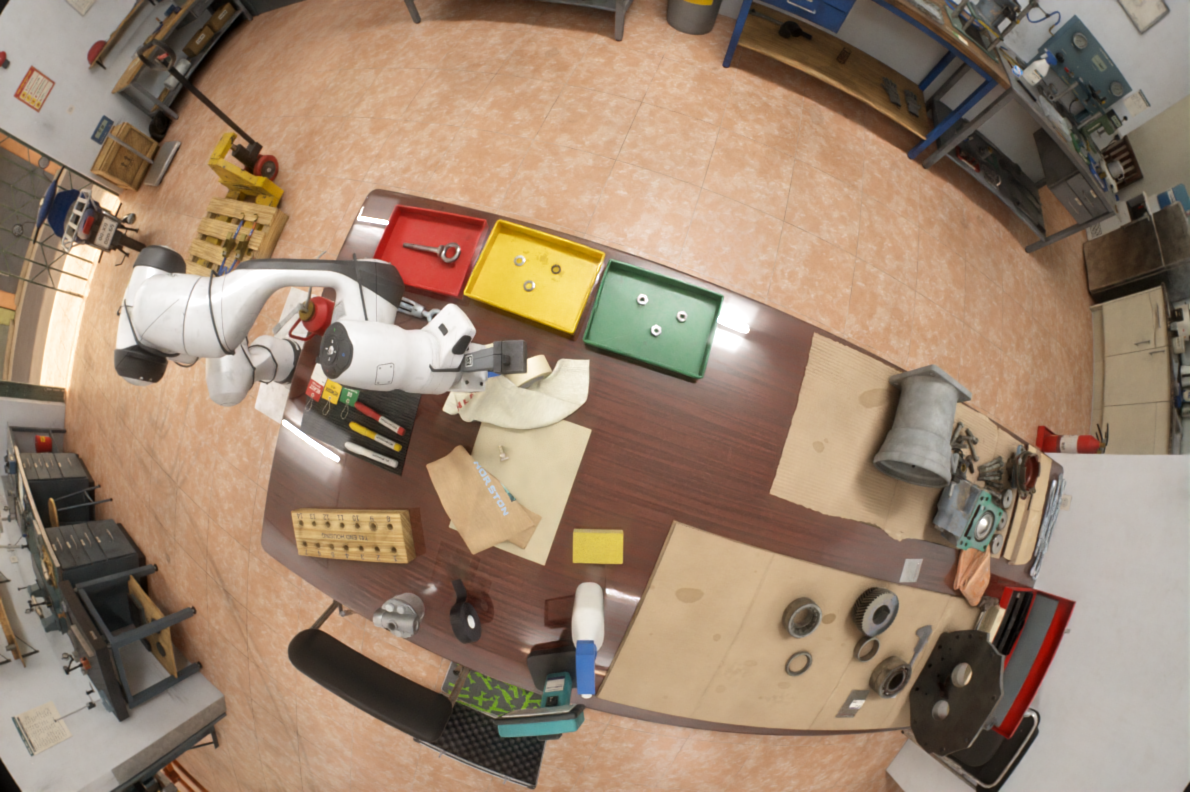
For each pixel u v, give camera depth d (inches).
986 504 24.93
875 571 29.31
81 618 21.70
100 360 60.22
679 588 28.87
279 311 61.16
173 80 56.78
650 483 30.02
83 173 42.23
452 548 29.49
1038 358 61.30
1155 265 31.33
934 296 62.01
